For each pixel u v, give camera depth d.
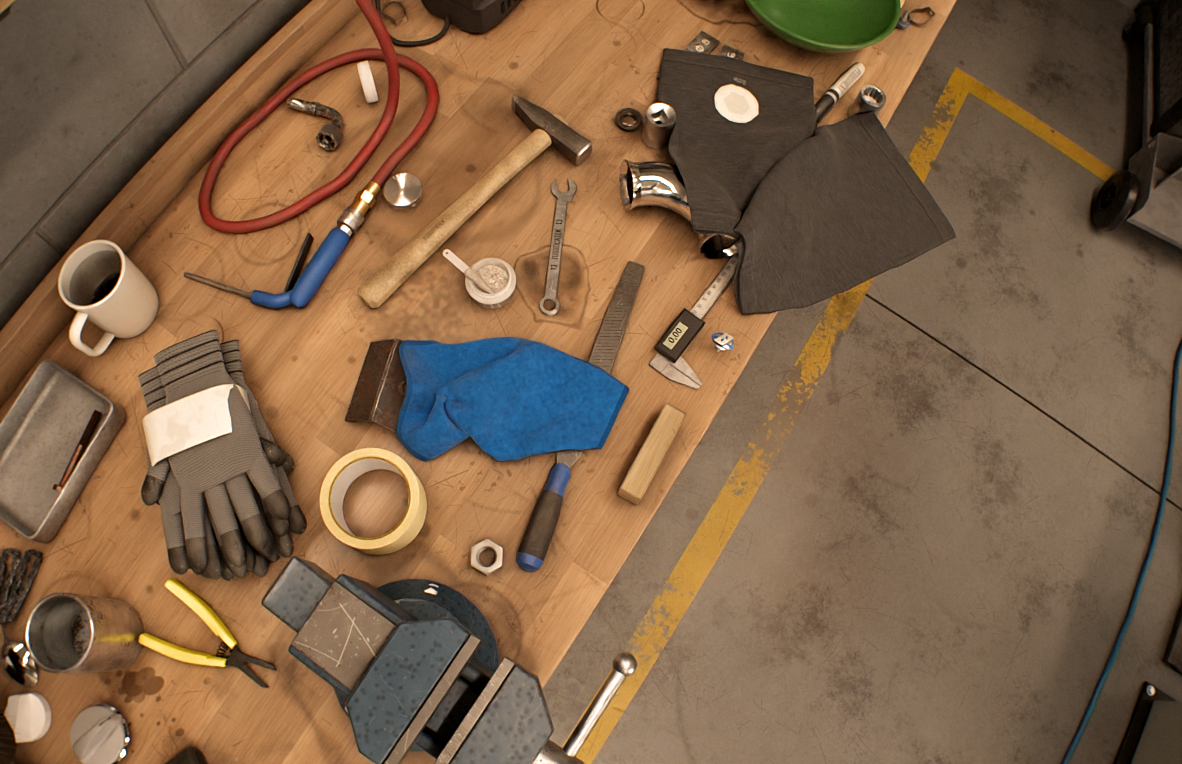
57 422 0.756
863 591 1.655
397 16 0.964
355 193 0.872
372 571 0.738
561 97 0.934
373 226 0.859
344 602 0.596
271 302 0.804
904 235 0.900
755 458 1.738
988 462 1.773
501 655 0.722
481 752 0.545
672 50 0.961
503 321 0.832
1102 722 1.583
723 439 1.747
